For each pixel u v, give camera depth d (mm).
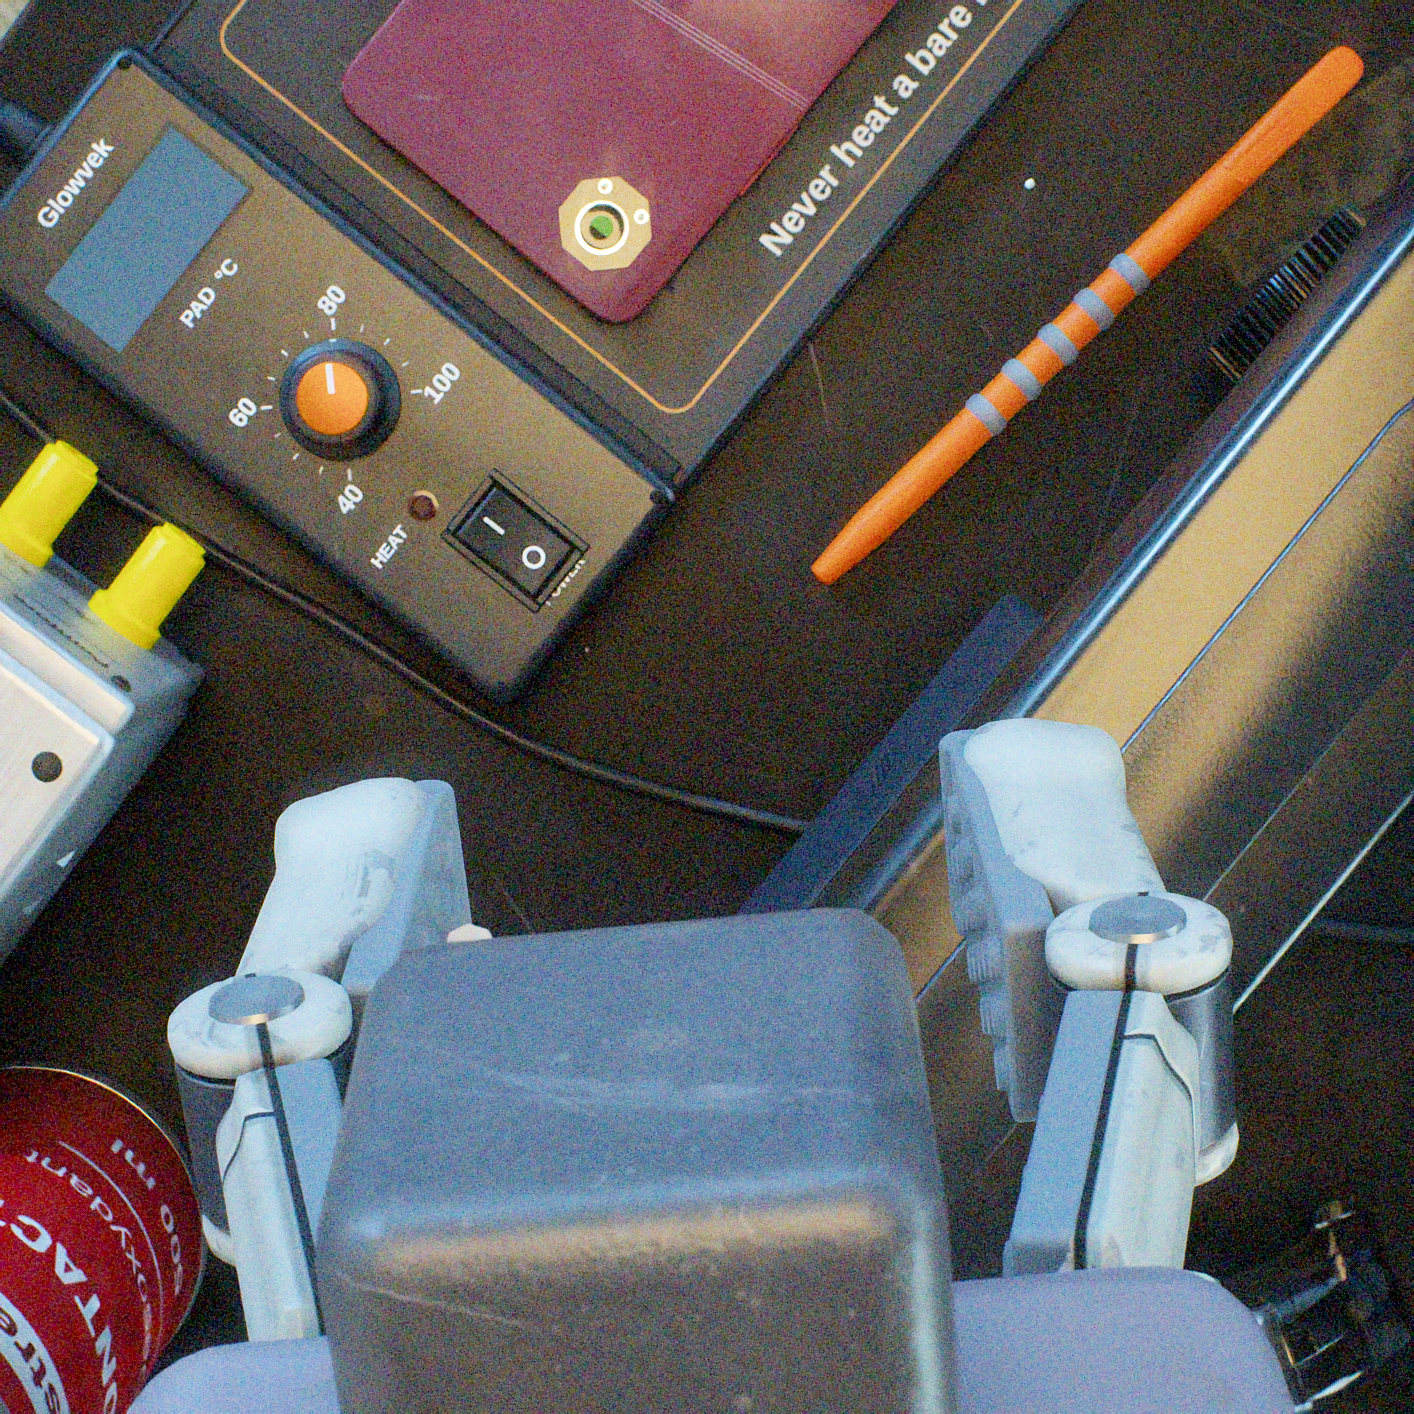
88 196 579
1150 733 332
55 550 615
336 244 580
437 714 619
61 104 605
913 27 597
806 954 124
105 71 577
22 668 529
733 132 591
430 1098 116
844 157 599
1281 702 331
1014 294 609
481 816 621
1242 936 336
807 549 615
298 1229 169
